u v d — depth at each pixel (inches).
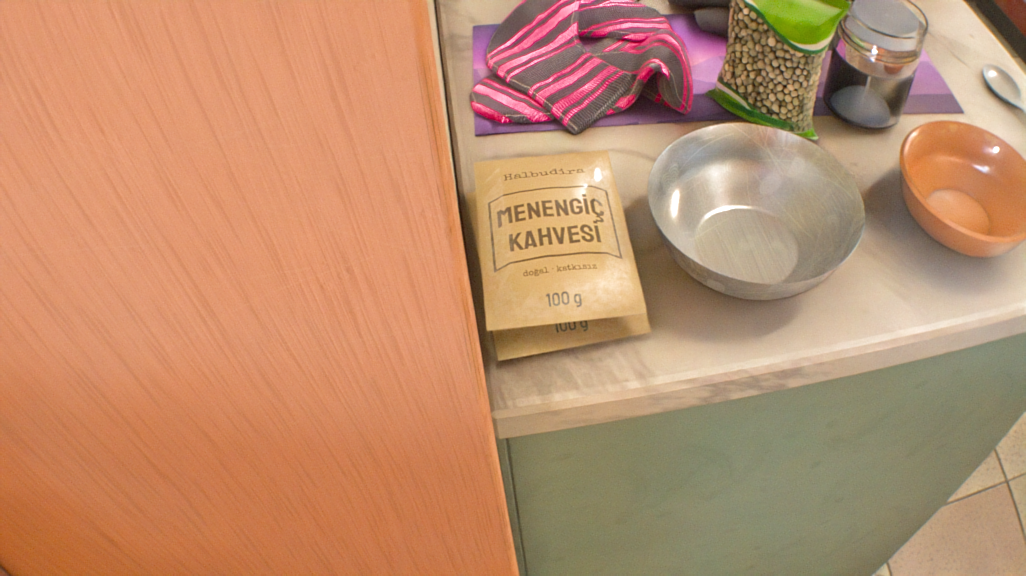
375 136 7.12
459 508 13.64
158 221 7.43
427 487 12.79
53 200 6.94
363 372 9.95
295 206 7.61
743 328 20.53
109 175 6.87
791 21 21.90
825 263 20.82
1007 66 27.86
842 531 34.37
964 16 30.13
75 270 7.73
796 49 22.38
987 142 22.36
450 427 11.34
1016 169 21.71
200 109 6.53
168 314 8.52
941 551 45.74
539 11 28.36
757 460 25.34
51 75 5.88
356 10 6.09
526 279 19.85
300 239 7.96
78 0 5.43
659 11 30.06
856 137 25.12
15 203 6.85
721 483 26.32
